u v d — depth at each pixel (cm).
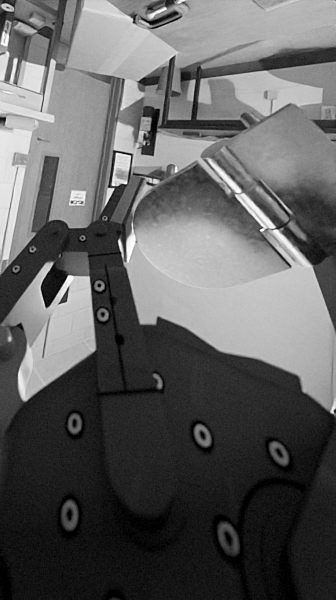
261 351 180.8
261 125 8.3
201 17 53.4
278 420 5.0
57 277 10.5
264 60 215.8
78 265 10.1
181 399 5.5
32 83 216.2
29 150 214.3
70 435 5.2
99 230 9.8
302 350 165.4
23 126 156.1
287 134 8.1
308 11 46.2
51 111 241.2
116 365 5.7
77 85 260.4
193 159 246.9
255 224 9.1
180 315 227.5
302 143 8.0
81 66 159.4
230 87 233.5
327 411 5.1
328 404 152.7
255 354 182.9
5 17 165.6
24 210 224.8
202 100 251.8
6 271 8.8
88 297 257.8
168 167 14.3
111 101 286.2
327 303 8.5
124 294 7.1
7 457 5.1
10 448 5.2
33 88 216.9
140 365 5.6
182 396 5.5
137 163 297.8
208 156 9.0
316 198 8.2
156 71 285.0
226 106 232.9
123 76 164.5
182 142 259.3
